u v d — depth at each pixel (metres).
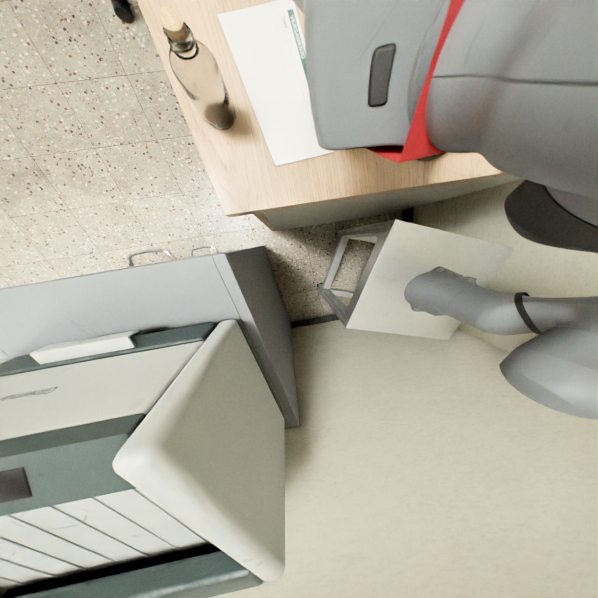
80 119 0.722
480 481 0.361
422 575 0.275
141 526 0.229
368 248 1.048
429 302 0.481
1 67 0.650
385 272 0.524
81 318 0.328
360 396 0.587
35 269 0.911
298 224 0.735
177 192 0.849
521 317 0.318
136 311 0.333
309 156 0.243
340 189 0.264
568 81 0.051
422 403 0.533
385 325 0.598
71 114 0.714
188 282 0.323
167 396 0.174
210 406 0.198
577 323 0.254
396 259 0.512
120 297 0.320
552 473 0.357
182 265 0.310
